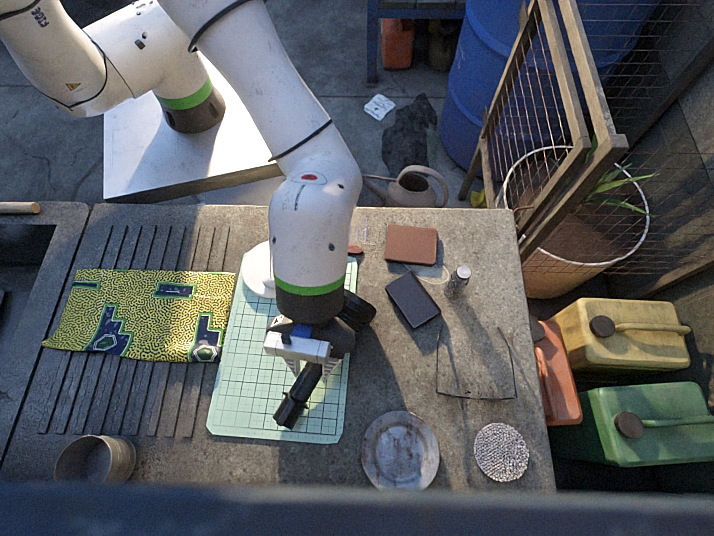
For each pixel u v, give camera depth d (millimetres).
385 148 1831
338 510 140
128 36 710
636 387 1034
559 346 1076
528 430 653
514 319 730
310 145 518
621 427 964
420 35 2146
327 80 2013
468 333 720
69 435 655
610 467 1290
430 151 1821
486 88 1354
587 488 1266
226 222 819
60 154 1833
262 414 663
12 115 1933
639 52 1375
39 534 137
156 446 647
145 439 652
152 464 636
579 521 138
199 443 649
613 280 1498
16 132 1889
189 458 640
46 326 731
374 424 647
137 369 698
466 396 660
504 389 680
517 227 964
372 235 804
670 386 1033
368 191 1737
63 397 680
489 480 624
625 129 1443
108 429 658
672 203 1213
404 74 2026
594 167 676
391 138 1855
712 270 1068
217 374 690
